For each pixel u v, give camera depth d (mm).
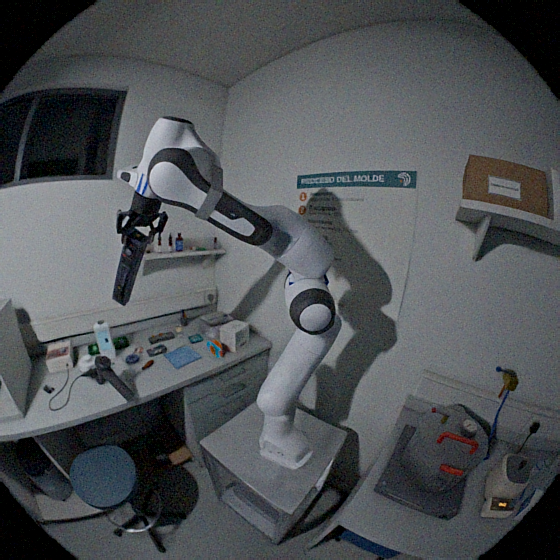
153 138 321
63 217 731
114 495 421
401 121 575
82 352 846
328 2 369
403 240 674
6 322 427
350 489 954
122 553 327
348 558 480
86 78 508
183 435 1168
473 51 242
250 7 429
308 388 1093
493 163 290
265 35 642
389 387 780
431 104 478
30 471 312
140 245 503
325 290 467
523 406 358
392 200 673
